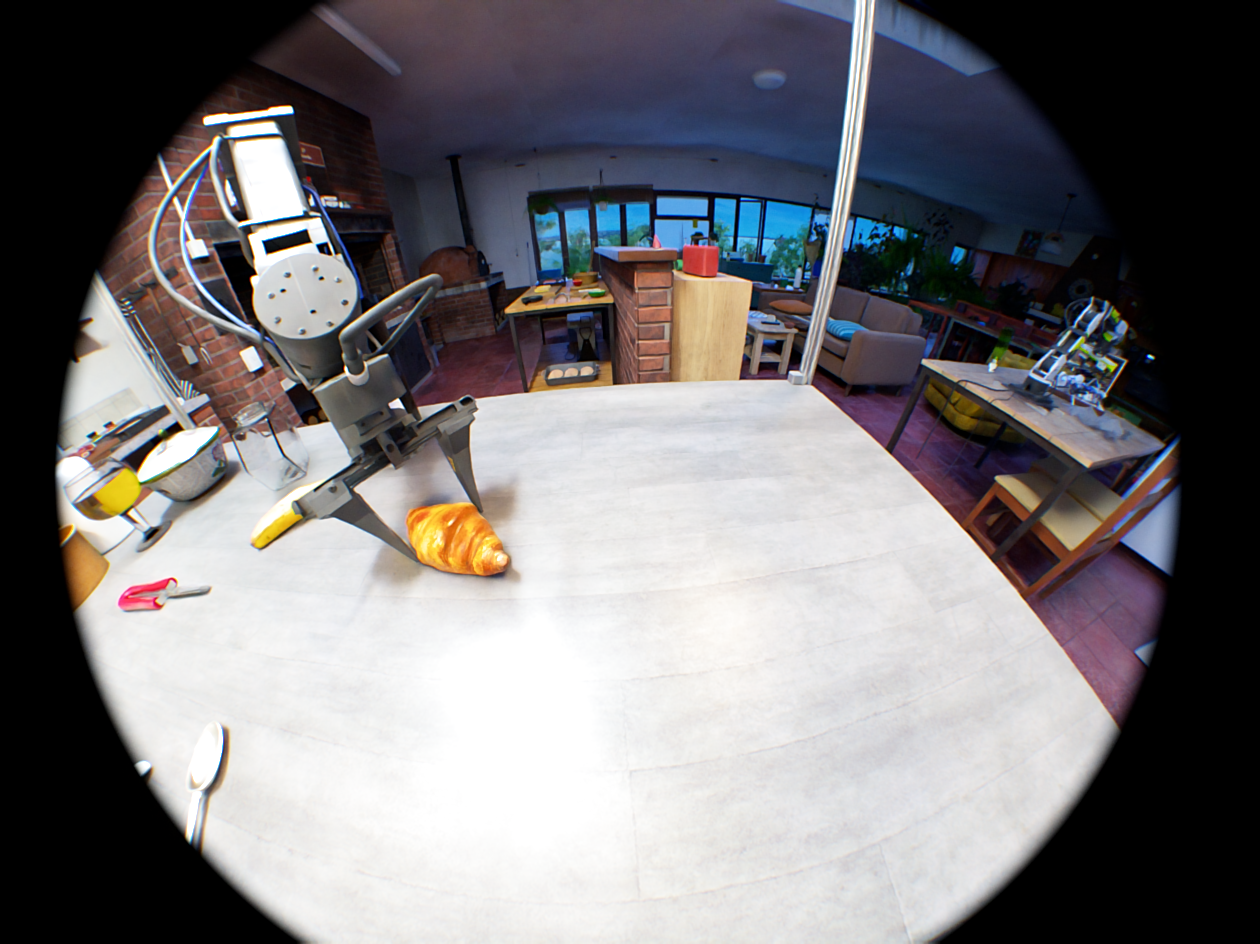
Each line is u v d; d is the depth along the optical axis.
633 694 0.170
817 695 0.157
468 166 3.687
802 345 2.883
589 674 0.180
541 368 2.560
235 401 1.168
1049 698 0.113
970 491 1.477
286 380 1.416
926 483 1.563
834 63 1.304
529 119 2.521
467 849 0.104
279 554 0.250
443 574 0.239
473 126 2.446
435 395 2.813
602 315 2.986
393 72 1.198
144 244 0.602
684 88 2.001
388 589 0.226
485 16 0.973
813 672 0.168
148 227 0.573
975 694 0.133
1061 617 0.801
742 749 0.140
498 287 4.957
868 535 0.247
